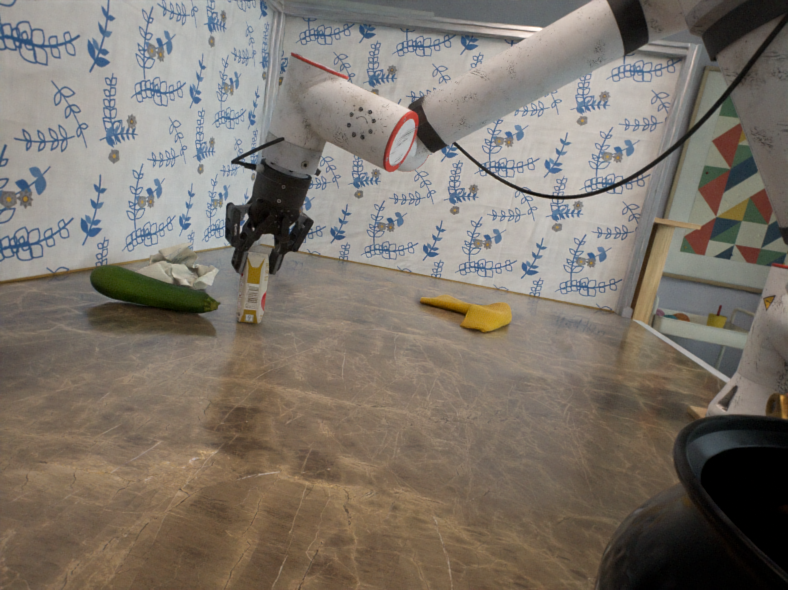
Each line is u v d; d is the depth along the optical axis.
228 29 1.198
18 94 0.698
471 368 0.696
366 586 0.281
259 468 0.377
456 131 0.653
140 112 0.950
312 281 1.124
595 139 1.331
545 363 0.780
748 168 2.344
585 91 1.316
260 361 0.592
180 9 1.008
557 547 0.342
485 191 1.410
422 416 0.515
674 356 0.975
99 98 0.844
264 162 0.657
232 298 0.860
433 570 0.302
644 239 1.324
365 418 0.489
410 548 0.317
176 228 1.145
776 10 0.387
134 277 0.717
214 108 1.205
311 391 0.531
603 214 1.359
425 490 0.384
